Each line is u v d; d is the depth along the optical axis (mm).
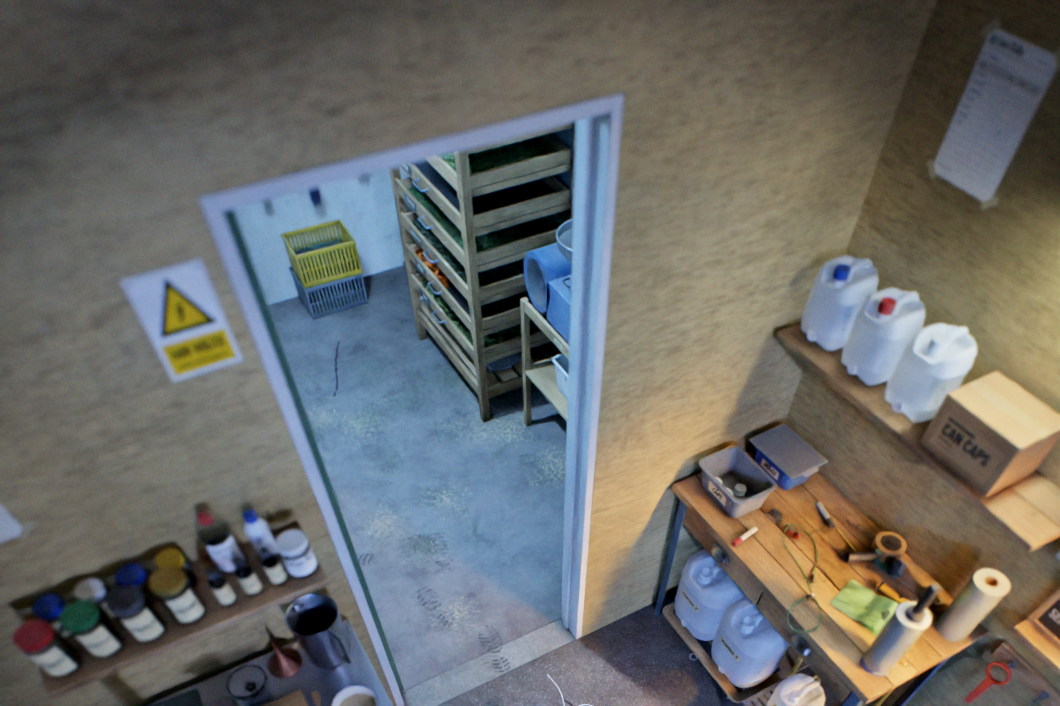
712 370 2354
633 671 3254
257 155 1273
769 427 2788
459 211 3302
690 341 2197
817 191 1993
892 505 2518
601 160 1635
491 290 3521
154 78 1127
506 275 3599
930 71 1799
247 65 1171
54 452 1490
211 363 1510
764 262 2099
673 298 2028
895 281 2134
